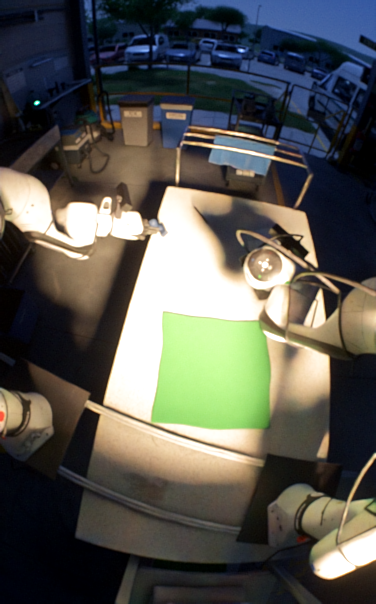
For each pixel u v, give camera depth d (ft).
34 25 4.054
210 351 2.502
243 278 2.979
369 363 5.245
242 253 3.179
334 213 8.189
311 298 1.493
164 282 2.920
